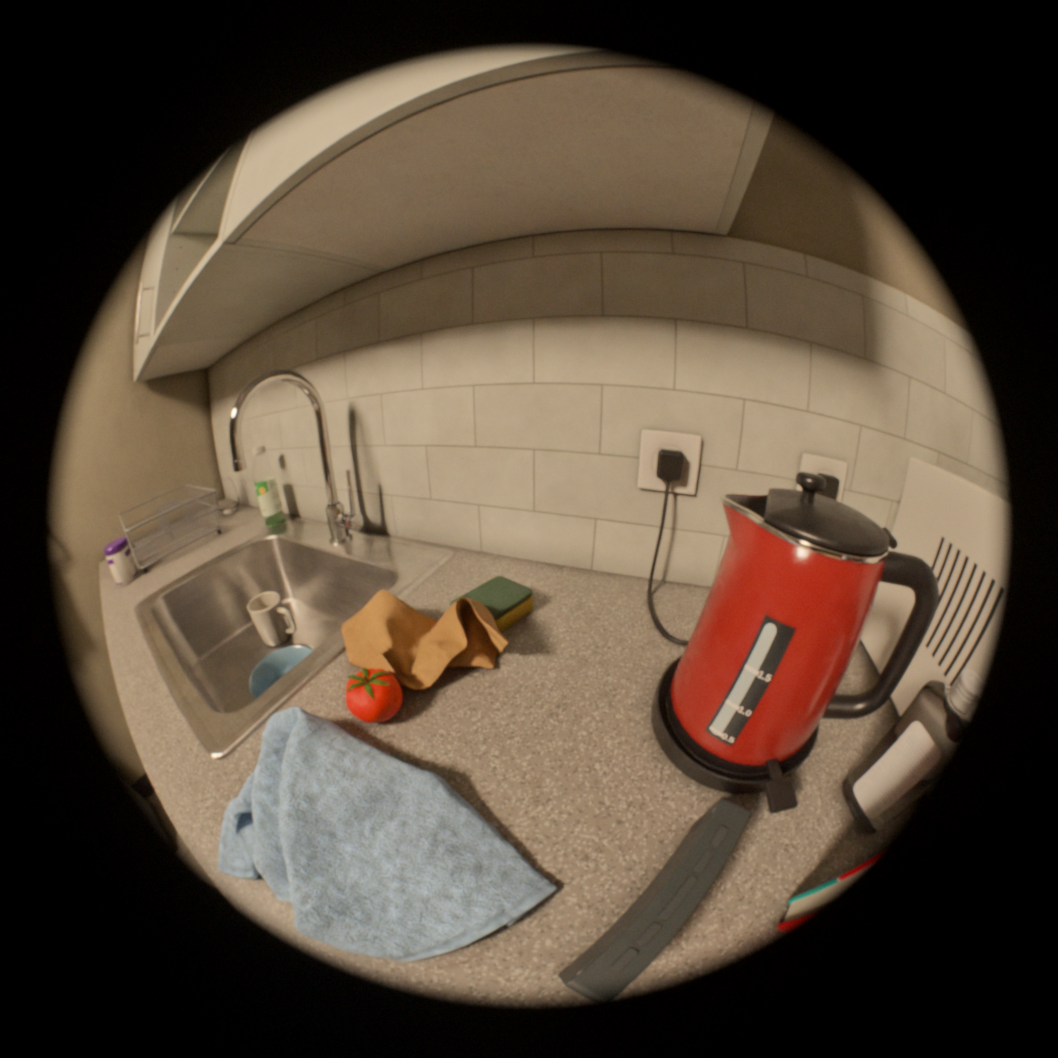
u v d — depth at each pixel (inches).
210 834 4.14
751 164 5.22
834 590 5.55
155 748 5.81
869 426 12.14
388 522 26.52
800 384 13.29
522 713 11.65
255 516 31.76
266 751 7.12
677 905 3.38
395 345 20.53
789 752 6.92
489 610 15.81
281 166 5.25
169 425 27.73
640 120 4.69
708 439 16.41
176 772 5.51
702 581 19.36
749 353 13.85
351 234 11.91
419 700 12.01
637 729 10.66
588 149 6.80
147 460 25.21
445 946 3.33
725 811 5.39
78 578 14.52
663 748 9.54
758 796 7.02
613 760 9.53
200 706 8.86
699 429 16.40
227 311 15.99
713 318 13.86
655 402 16.74
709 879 3.80
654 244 13.21
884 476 12.55
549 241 14.91
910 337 8.62
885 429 11.66
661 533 17.83
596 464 19.16
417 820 6.68
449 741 10.32
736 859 5.20
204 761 6.67
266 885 3.57
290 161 5.11
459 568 22.03
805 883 3.36
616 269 14.53
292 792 5.99
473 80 3.20
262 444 30.13
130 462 22.48
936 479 7.06
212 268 9.14
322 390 24.22
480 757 9.78
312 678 12.24
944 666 5.07
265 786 5.98
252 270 11.72
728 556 8.68
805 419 13.84
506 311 17.42
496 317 17.74
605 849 6.52
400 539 26.19
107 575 16.12
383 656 13.40
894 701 7.56
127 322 15.48
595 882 5.53
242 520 30.63
